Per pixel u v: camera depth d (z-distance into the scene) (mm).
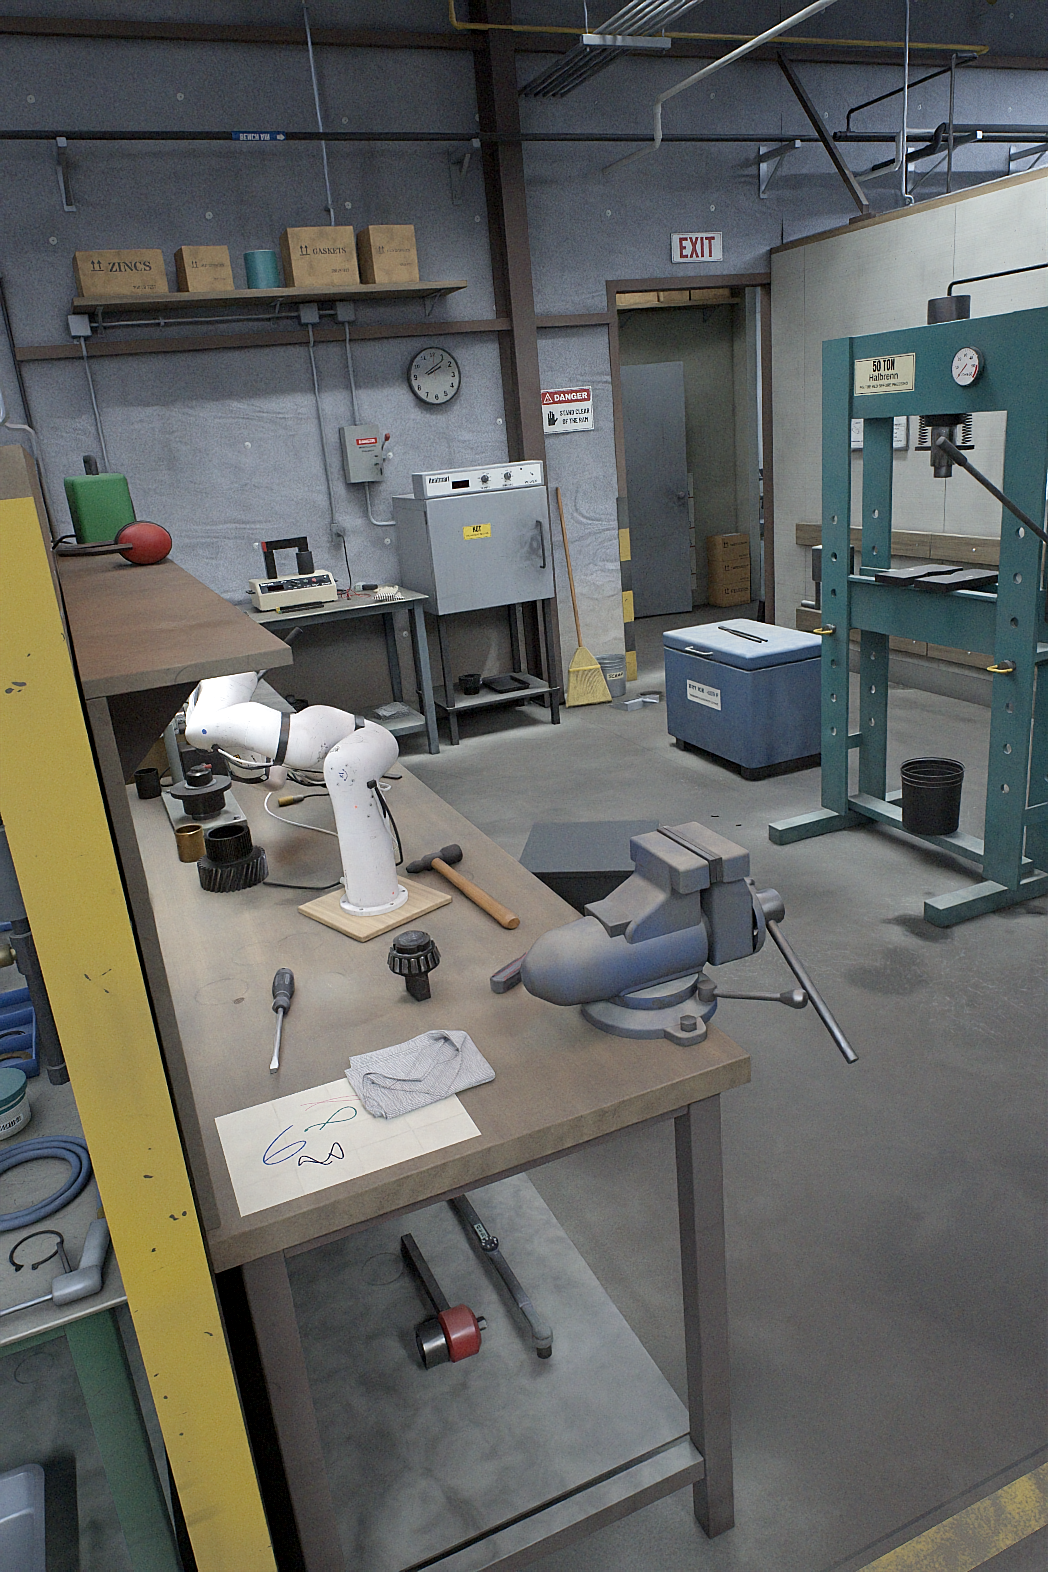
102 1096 1009
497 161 5947
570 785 5308
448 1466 1703
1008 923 3585
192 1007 1704
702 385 9130
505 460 6480
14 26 4955
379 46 5604
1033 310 3123
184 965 1845
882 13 6678
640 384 8703
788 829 4365
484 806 5131
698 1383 1642
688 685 5438
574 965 1468
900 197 7091
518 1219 2213
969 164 7205
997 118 7205
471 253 6086
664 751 5691
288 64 5478
